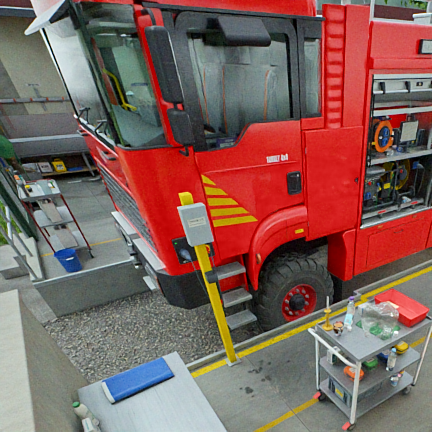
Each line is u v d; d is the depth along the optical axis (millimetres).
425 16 4784
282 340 3650
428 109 3560
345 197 3489
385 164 4212
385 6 7316
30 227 5363
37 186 4641
